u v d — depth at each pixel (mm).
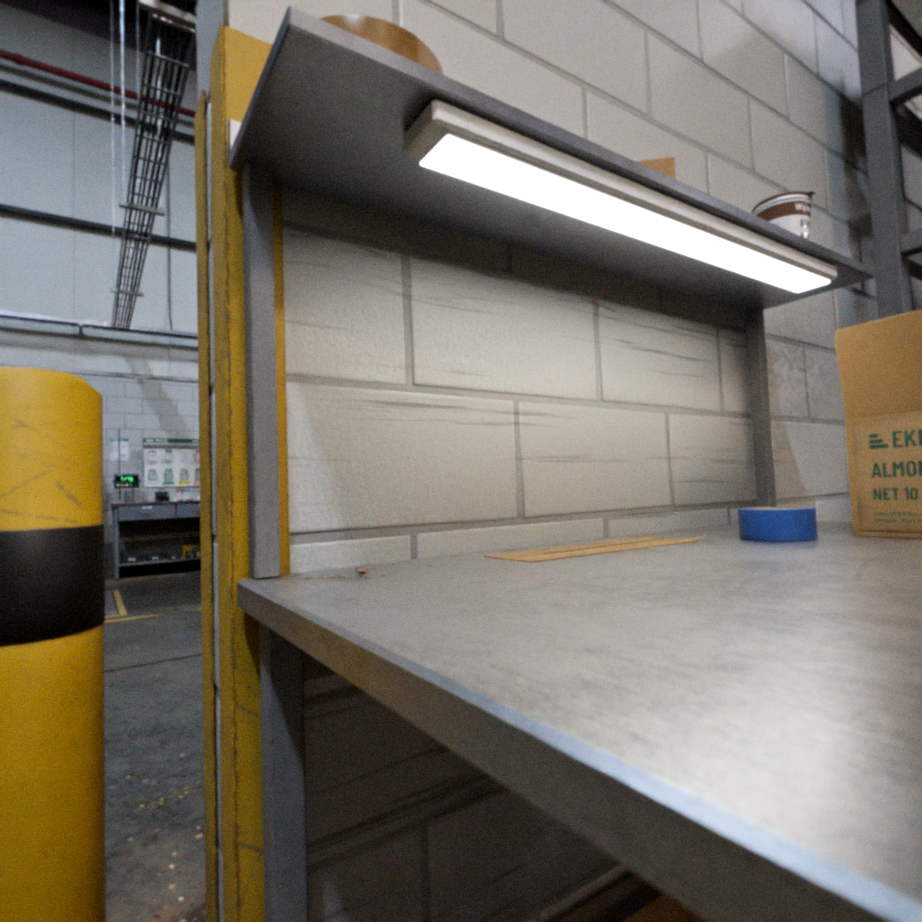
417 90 565
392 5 863
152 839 1490
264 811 636
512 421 941
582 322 1050
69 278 7118
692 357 1238
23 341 6819
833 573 544
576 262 1011
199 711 2389
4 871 573
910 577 507
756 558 670
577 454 1021
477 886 846
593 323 1069
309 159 674
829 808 157
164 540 7527
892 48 2048
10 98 6897
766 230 914
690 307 1245
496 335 933
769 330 1430
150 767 1898
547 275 1007
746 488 1325
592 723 219
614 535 1063
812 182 1618
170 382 7687
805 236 1168
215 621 777
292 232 751
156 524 7433
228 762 683
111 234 7406
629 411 1110
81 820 624
